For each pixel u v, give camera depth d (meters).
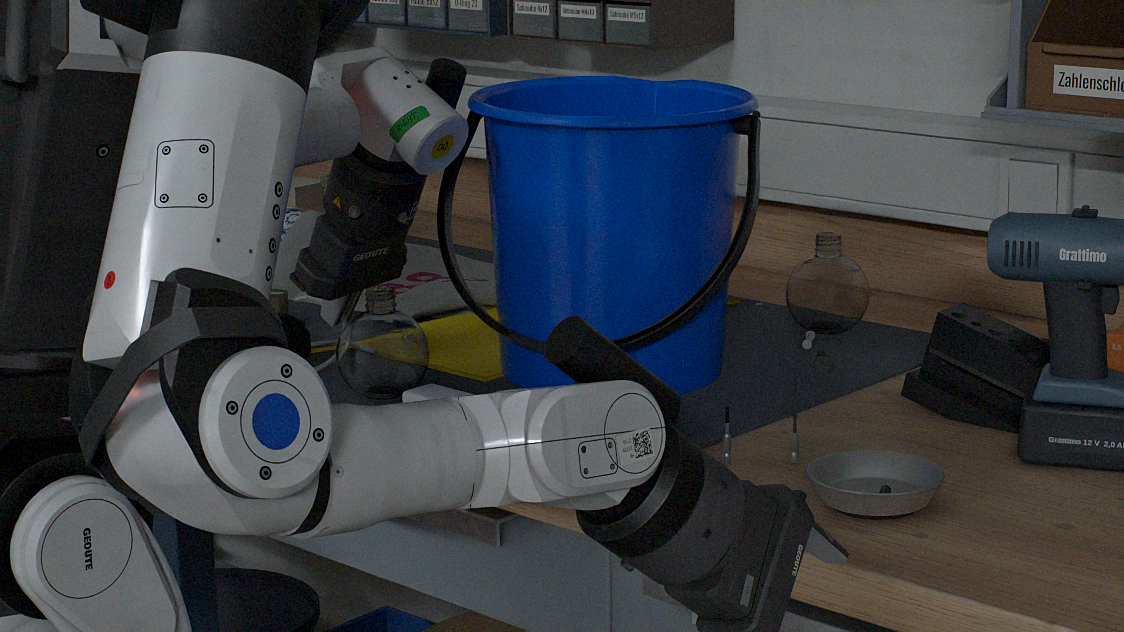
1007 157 2.012
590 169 1.728
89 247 1.171
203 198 0.997
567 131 1.723
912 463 1.551
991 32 2.086
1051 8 1.803
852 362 1.913
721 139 1.767
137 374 0.973
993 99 1.818
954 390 1.745
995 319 1.734
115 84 1.143
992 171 2.038
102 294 1.000
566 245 1.757
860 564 1.403
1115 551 1.421
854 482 1.552
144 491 1.041
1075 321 1.590
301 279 1.854
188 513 1.035
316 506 1.043
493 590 1.717
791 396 1.803
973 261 2.130
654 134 1.721
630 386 1.167
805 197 2.209
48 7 1.103
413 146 1.731
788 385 1.838
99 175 1.158
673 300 1.778
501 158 1.783
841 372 1.879
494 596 1.718
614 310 1.767
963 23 2.107
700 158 1.751
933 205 2.095
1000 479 1.580
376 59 1.770
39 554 1.206
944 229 2.148
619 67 2.454
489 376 1.871
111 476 1.050
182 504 1.029
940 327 1.727
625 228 1.743
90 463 1.040
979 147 2.043
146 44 1.129
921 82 2.157
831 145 2.171
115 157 1.161
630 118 1.701
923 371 1.771
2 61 1.092
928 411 1.765
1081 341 1.592
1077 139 1.965
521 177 1.764
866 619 1.399
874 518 1.492
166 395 0.965
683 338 1.797
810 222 2.270
